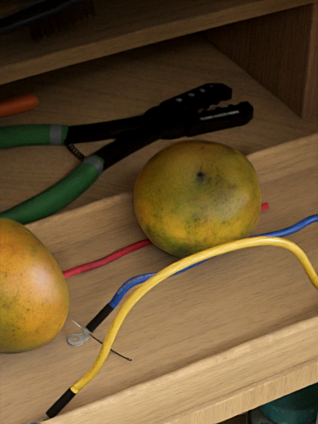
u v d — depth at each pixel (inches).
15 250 24.48
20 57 27.67
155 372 26.24
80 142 32.68
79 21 28.97
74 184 30.63
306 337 26.21
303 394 37.79
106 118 33.90
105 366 26.35
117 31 28.62
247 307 27.81
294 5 30.58
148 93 34.90
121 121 33.05
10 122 33.70
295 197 30.92
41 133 32.42
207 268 28.80
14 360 26.44
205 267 28.82
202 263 28.93
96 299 27.93
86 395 25.71
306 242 29.59
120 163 32.29
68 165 32.19
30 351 26.65
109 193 31.30
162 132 32.84
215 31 36.61
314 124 33.86
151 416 25.23
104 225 29.45
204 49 36.85
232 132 33.47
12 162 32.27
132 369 26.29
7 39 28.29
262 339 25.57
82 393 25.75
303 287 28.36
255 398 26.55
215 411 26.08
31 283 24.44
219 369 25.35
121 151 32.00
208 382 25.46
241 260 29.03
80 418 24.03
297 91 33.63
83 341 26.87
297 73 33.26
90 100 34.58
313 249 29.39
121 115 34.02
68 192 30.47
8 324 24.60
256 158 30.61
